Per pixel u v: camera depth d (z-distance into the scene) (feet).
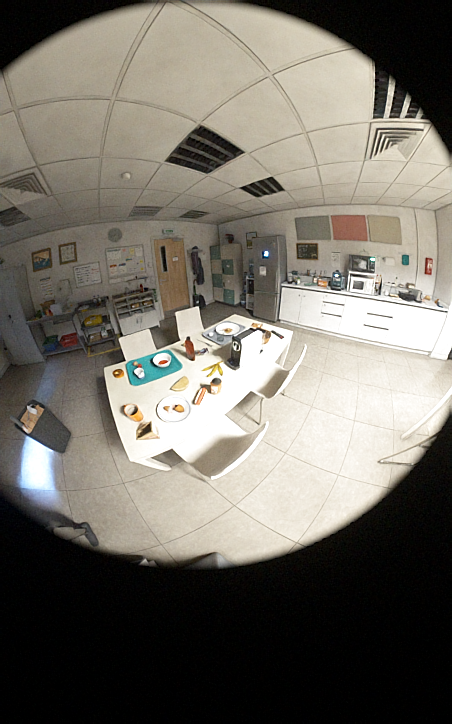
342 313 4.554
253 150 2.569
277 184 4.575
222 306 13.111
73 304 6.935
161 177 4.147
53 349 4.968
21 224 2.729
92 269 7.669
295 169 2.991
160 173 3.852
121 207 6.185
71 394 3.091
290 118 0.930
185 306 12.547
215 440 1.563
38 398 1.909
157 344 7.791
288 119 0.985
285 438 1.548
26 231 3.573
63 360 5.103
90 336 7.214
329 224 5.403
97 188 3.665
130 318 8.601
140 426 1.344
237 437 1.543
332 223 5.198
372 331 2.719
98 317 7.292
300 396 2.804
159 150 2.578
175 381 2.511
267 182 4.514
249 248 11.395
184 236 11.639
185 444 1.484
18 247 3.817
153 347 4.695
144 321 9.227
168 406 1.779
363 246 3.730
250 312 10.932
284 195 5.520
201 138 2.241
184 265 12.025
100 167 2.566
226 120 1.517
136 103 0.834
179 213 9.160
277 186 4.735
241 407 3.239
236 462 0.610
